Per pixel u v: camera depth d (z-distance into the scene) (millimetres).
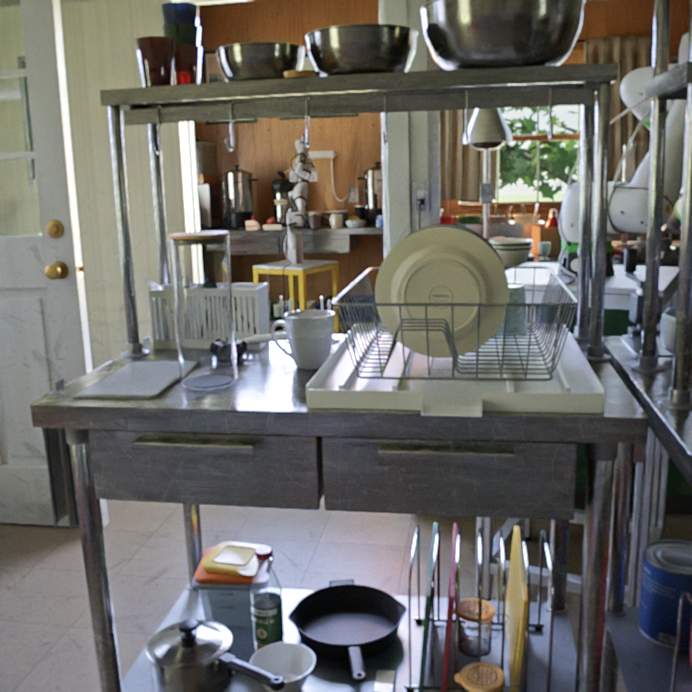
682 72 1043
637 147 5209
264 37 5549
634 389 1275
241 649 1608
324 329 1401
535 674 1492
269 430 1185
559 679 1473
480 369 1334
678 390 1126
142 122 1486
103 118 3200
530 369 1221
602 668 1733
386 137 1409
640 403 1228
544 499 1139
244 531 2718
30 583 2381
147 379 1368
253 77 1469
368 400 1167
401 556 2502
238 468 1212
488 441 1135
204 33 5615
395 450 1130
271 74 1468
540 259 2737
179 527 2762
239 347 1487
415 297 1290
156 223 1719
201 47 5640
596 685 1228
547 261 2719
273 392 1278
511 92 1362
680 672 1474
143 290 3351
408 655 1442
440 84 1366
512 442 1129
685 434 1009
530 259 2798
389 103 1401
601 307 1411
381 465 1135
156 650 1461
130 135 3212
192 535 1825
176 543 2638
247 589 1644
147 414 1214
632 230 1929
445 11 1305
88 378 1408
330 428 1167
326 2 5425
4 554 2577
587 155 1535
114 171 1512
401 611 1661
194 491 1234
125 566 2482
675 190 1876
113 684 1391
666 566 1549
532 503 1144
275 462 1199
